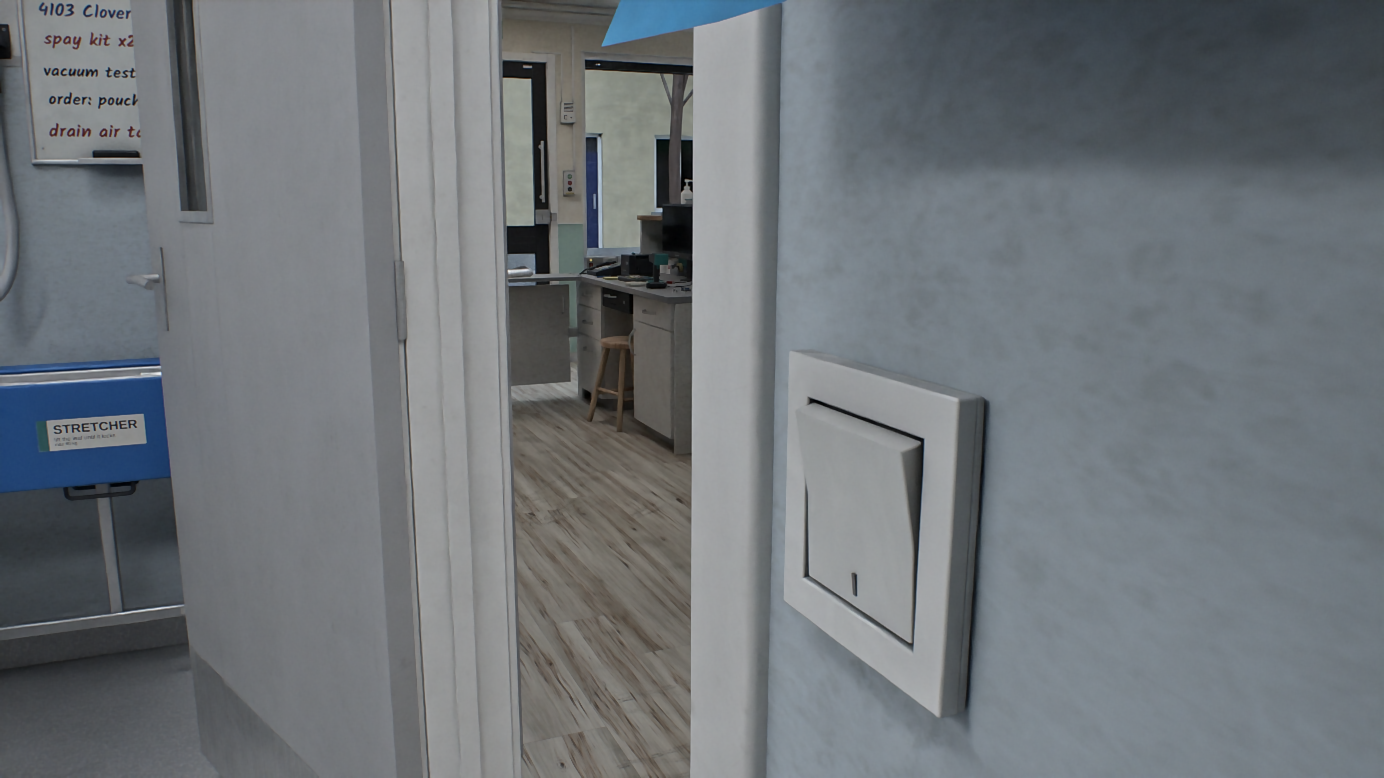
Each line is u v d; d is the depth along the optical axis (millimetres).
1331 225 159
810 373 300
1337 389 160
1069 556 219
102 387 2202
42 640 2489
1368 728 159
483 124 1270
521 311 5786
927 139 255
